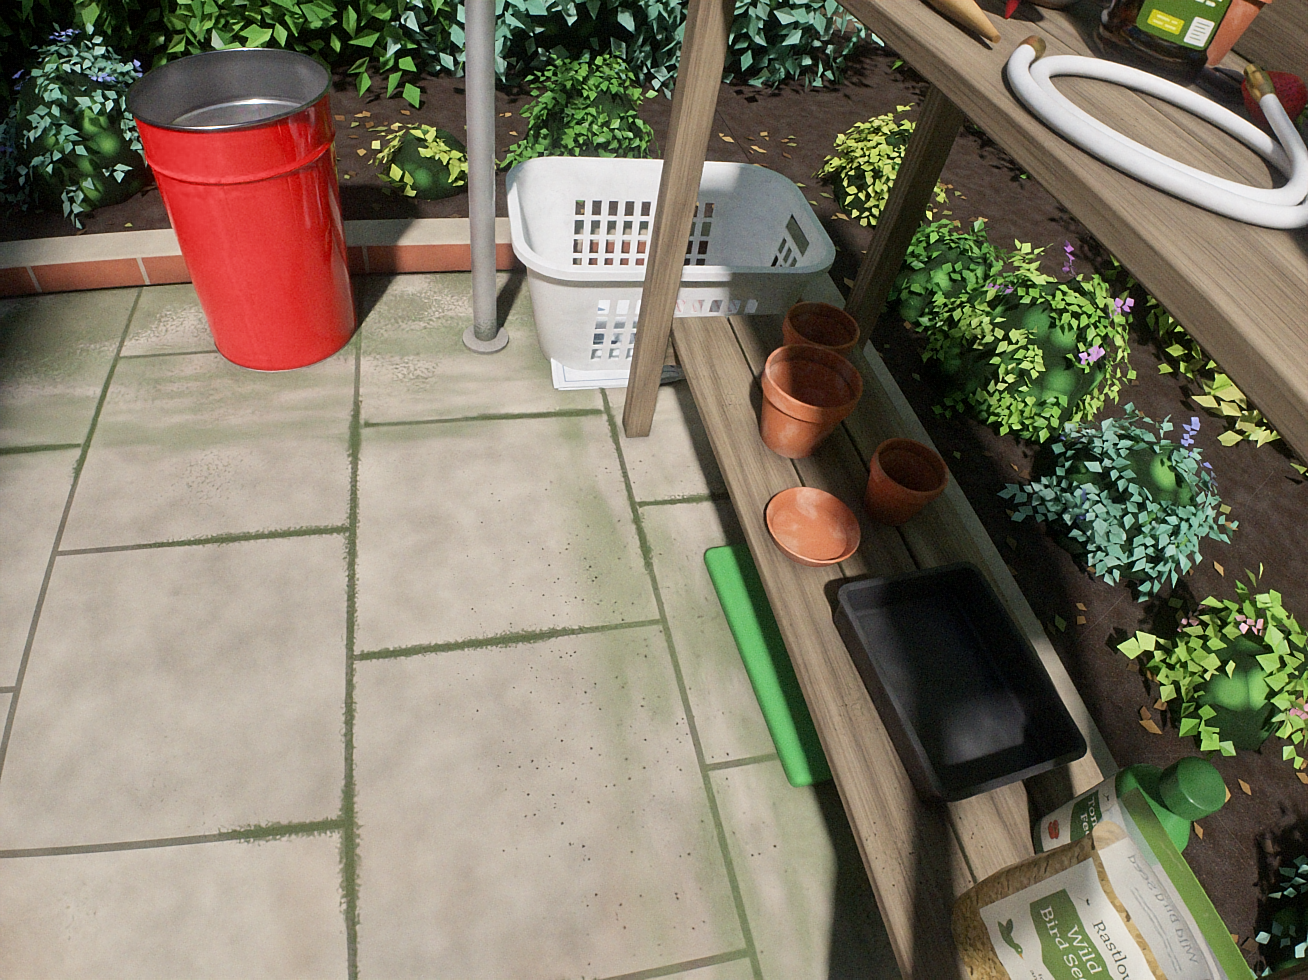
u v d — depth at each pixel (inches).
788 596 35.20
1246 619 39.30
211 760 36.09
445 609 43.20
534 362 57.74
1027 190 84.56
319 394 52.95
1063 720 30.28
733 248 64.09
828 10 80.08
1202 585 48.51
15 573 40.99
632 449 53.05
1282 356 10.24
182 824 33.94
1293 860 36.31
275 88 48.72
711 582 46.55
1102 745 38.96
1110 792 24.85
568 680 41.28
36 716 36.02
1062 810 27.46
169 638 39.90
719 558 46.14
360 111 77.48
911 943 26.00
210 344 55.00
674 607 45.08
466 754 38.02
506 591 44.44
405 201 66.75
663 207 40.32
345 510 46.82
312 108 42.70
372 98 79.78
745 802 38.09
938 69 16.98
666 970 32.68
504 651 41.94
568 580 45.43
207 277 47.74
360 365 55.31
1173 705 41.54
